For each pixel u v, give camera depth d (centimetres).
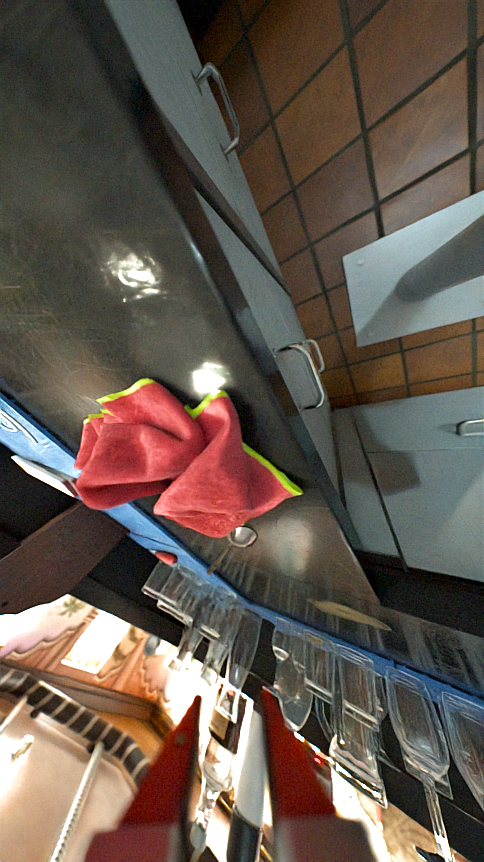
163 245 7.5
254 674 51.4
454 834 28.5
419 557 25.9
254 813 36.9
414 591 21.3
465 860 174.4
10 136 7.1
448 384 76.3
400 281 61.7
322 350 85.5
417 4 39.6
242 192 40.7
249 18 46.7
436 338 69.4
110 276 9.1
